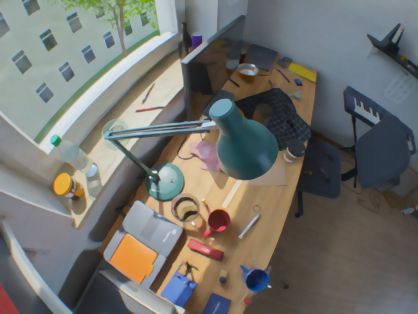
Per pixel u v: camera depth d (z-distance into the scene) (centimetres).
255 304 101.7
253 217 67.2
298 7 87.4
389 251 107.8
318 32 94.7
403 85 77.9
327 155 111.4
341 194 143.4
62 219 42.3
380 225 123.5
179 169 75.2
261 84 105.0
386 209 131.1
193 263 58.5
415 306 60.5
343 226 128.1
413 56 57.7
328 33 90.8
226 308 48.6
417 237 106.7
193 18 82.8
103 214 63.4
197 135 85.7
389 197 137.4
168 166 75.2
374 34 69.3
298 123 90.3
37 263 33.1
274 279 111.2
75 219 47.5
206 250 57.7
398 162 56.6
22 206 27.5
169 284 50.1
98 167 57.1
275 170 76.7
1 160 30.3
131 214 61.7
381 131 73.8
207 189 72.9
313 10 83.5
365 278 99.7
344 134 152.1
